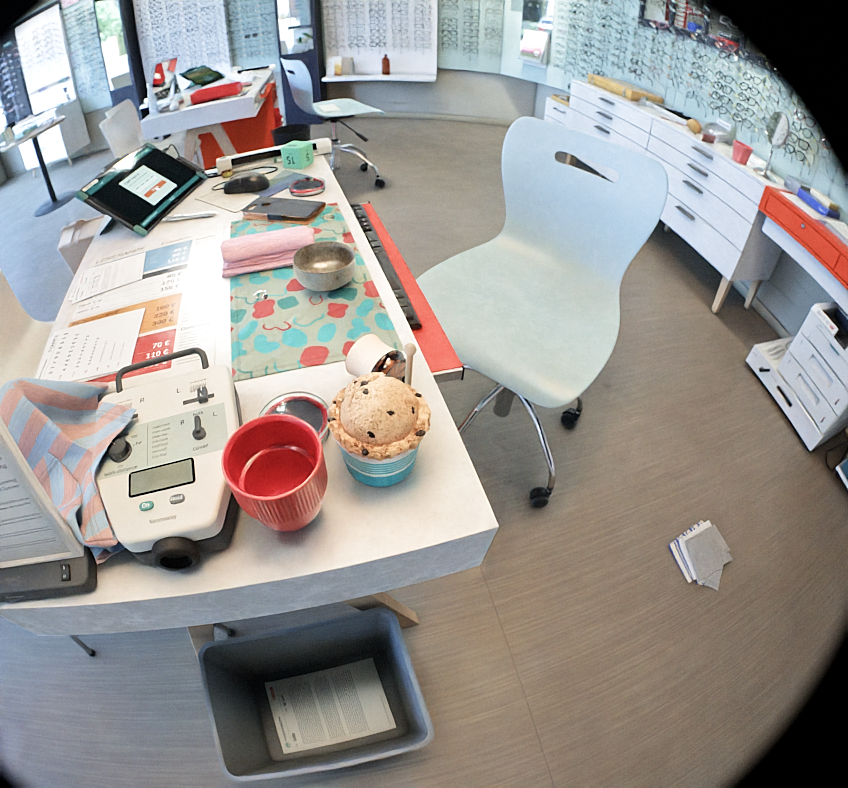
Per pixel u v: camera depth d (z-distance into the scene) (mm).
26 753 723
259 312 649
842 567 946
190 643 1017
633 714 837
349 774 810
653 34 1670
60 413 474
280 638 790
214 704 689
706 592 1021
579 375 858
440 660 994
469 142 3283
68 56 3127
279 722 887
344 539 428
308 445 411
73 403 488
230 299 675
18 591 351
